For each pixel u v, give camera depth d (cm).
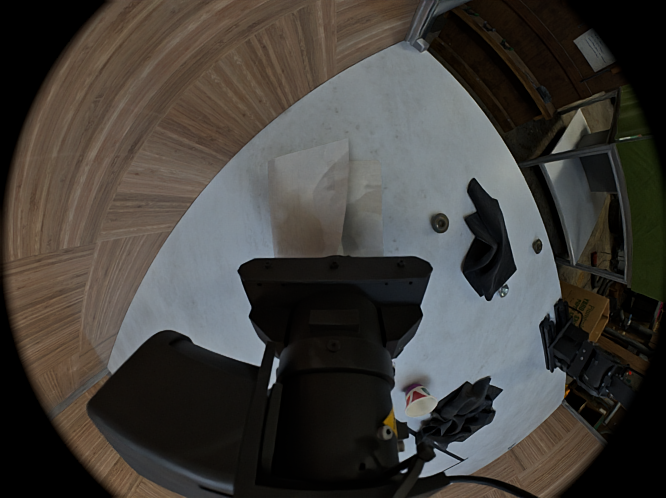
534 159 76.9
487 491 30.1
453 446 37.4
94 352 23.8
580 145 64.3
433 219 27.0
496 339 31.2
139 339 32.1
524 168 93.4
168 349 5.5
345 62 22.8
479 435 37.1
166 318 30.8
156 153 14.3
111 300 22.7
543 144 89.9
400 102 25.4
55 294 8.8
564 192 72.9
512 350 31.8
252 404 5.2
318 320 9.6
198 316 30.5
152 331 31.5
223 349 31.4
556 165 70.8
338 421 5.9
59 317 10.2
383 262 11.7
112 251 17.1
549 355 28.6
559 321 29.8
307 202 22.0
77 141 5.5
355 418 6.0
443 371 32.0
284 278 10.6
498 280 28.4
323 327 9.5
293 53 15.9
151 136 12.2
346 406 6.4
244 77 15.0
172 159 17.0
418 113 25.6
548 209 96.8
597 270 60.2
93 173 8.7
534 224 27.8
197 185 25.2
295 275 10.8
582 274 104.2
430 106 25.4
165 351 5.3
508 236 28.2
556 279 29.4
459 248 28.5
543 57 34.4
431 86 24.8
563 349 25.0
